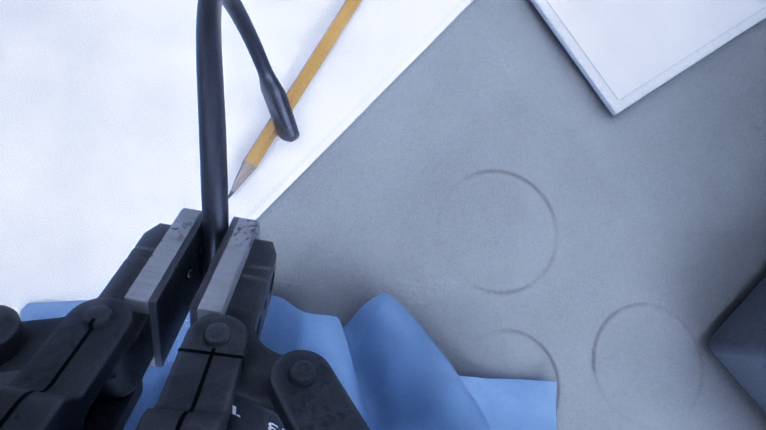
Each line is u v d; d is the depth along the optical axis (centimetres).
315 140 24.2
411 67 26.0
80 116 22.9
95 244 21.9
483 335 23.7
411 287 23.7
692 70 28.4
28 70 23.0
